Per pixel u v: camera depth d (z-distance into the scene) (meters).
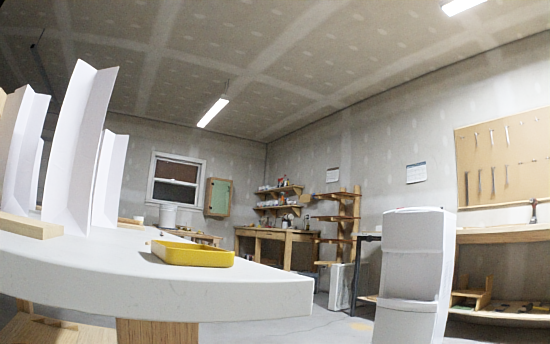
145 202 4.991
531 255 1.715
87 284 0.158
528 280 1.680
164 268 0.219
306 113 4.662
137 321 0.237
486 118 2.318
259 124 5.307
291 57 3.105
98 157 0.675
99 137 0.356
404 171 3.216
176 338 0.254
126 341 0.226
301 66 3.280
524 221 1.847
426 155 2.964
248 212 6.031
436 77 2.904
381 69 3.130
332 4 2.182
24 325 0.786
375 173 3.622
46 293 0.139
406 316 1.124
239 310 0.212
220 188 5.484
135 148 5.009
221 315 0.204
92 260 0.185
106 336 1.068
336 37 2.657
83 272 0.158
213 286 0.205
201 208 5.494
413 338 1.073
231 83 3.798
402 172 3.241
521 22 1.667
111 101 4.345
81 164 0.347
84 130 0.356
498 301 1.859
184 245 0.334
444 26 2.147
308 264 4.529
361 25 2.413
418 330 1.071
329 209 4.313
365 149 3.840
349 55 2.946
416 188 3.031
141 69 3.369
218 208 5.415
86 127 0.357
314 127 4.970
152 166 5.133
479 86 2.393
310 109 4.494
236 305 0.212
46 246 0.185
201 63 3.289
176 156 5.394
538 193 1.736
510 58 2.028
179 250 0.246
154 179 5.174
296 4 2.230
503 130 2.117
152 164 5.137
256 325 2.352
